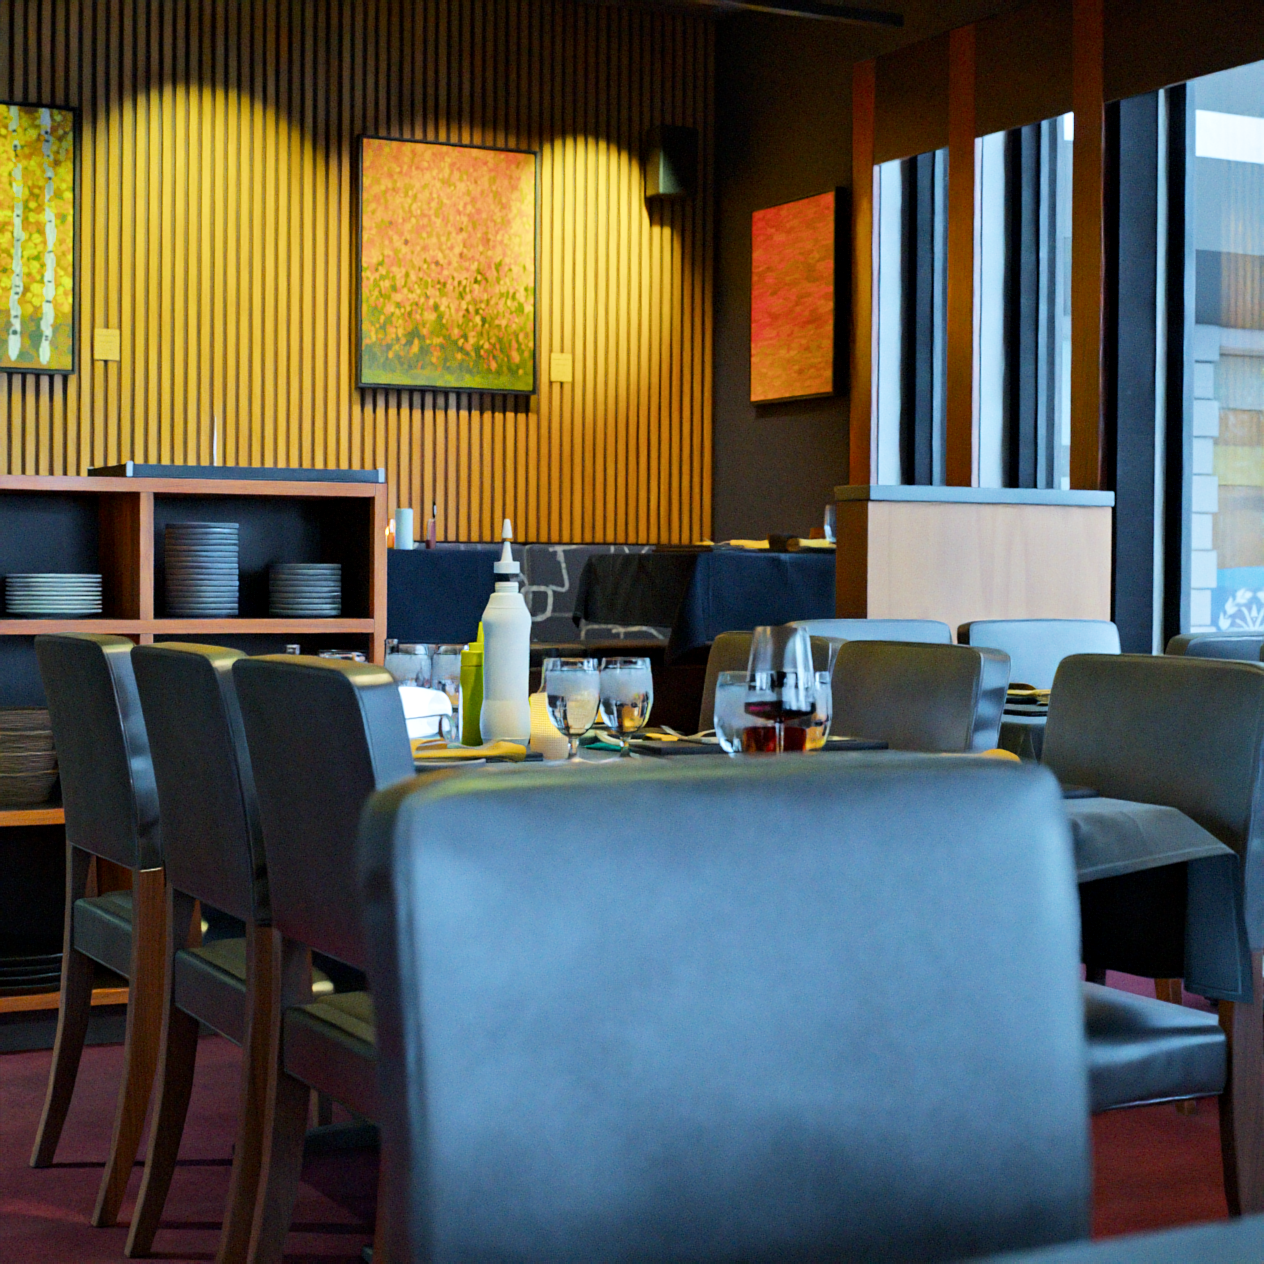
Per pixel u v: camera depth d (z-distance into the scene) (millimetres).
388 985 1257
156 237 7583
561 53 8236
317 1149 4100
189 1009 3421
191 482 5093
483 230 8071
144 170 7573
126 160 7531
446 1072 1241
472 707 3800
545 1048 1264
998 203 7165
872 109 7631
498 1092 1251
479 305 8072
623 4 8299
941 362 7709
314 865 2871
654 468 8452
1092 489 6627
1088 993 3116
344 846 2767
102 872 5354
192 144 7630
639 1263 1278
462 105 8069
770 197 8219
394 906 1249
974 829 1415
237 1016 3204
